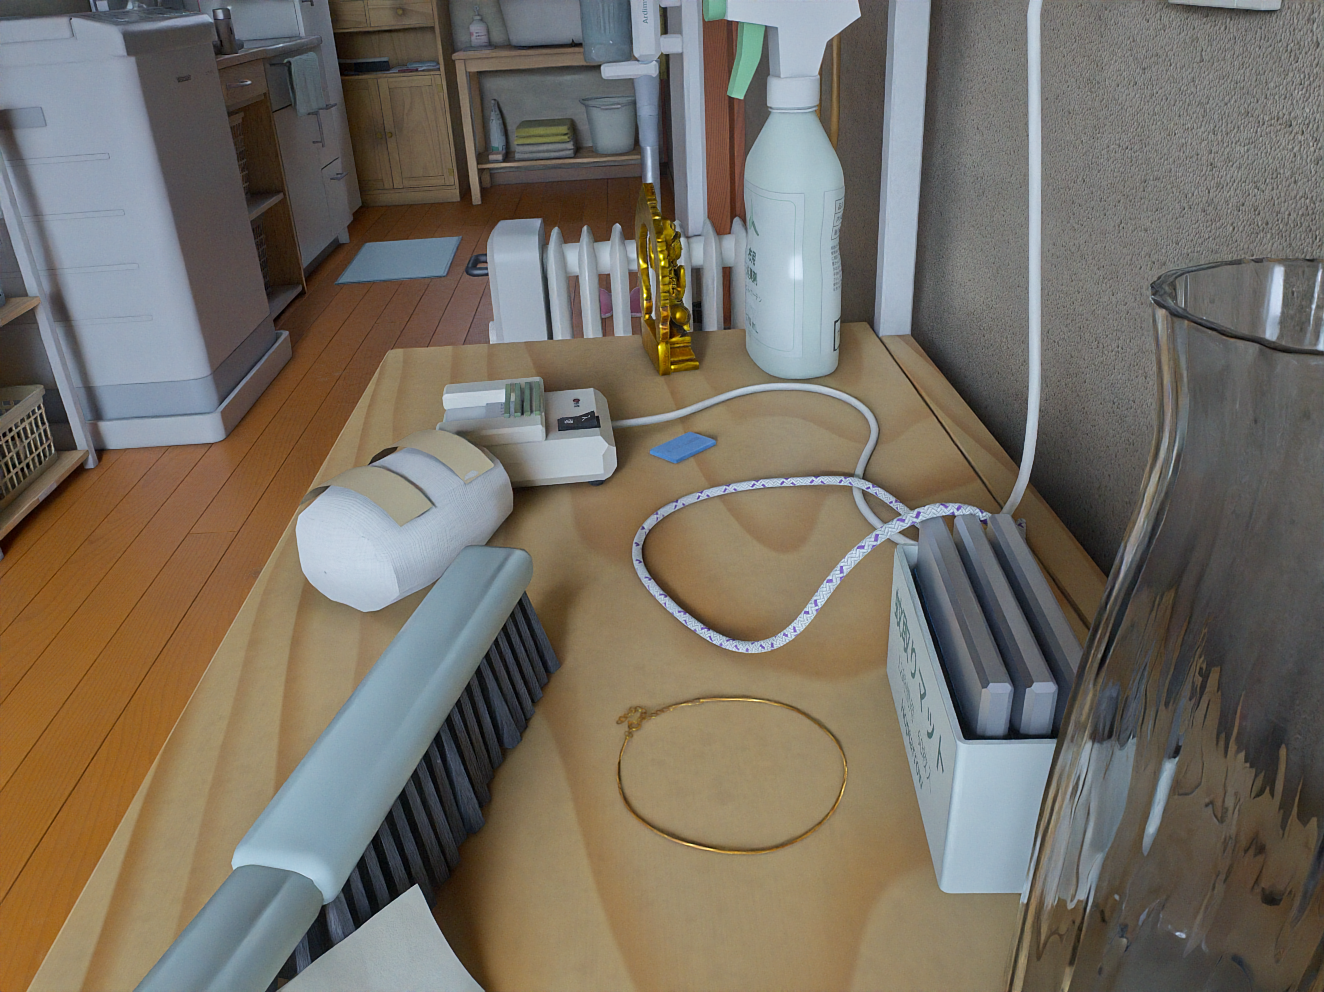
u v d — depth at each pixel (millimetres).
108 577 1915
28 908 1219
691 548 519
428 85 4699
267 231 3501
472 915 322
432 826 331
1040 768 296
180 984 232
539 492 582
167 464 2363
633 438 642
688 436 633
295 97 3475
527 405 585
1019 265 618
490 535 517
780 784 367
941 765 316
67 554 2002
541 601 482
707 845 344
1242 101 382
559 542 530
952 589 337
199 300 2405
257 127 3346
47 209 2228
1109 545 520
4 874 1269
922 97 715
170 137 2291
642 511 556
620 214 4502
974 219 693
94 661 1676
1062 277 557
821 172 655
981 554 354
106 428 2424
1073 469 559
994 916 312
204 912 254
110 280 2305
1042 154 572
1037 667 297
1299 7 345
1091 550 542
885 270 772
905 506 536
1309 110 344
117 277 2303
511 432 563
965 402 671
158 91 2240
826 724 395
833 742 386
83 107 2136
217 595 1841
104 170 2196
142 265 2293
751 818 354
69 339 2363
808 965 300
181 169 2341
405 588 462
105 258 2282
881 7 895
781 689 415
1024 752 294
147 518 2124
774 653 437
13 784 1417
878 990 292
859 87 997
